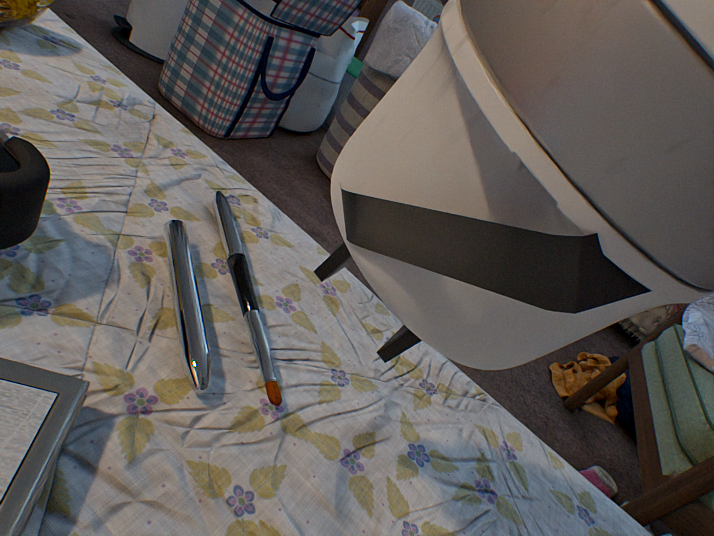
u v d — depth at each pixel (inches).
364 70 69.00
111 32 72.62
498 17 2.80
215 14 58.20
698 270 2.83
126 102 12.33
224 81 59.96
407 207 3.67
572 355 72.56
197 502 5.82
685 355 42.76
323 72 74.60
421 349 11.08
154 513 5.47
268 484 6.48
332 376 8.76
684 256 2.74
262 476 6.53
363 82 68.49
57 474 5.26
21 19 11.56
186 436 6.39
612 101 2.41
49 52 12.18
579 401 58.19
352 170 4.41
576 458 51.87
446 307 4.07
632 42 2.29
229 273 9.39
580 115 2.51
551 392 60.19
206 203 10.78
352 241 4.42
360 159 4.32
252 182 60.53
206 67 60.31
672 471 33.43
